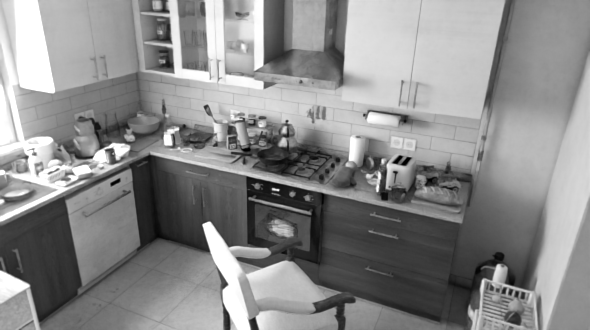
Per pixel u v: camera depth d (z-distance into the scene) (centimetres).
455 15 259.7
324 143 361.4
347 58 294.8
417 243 293.8
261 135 362.2
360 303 333.3
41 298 295.2
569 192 239.0
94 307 321.8
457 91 273.9
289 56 312.9
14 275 274.0
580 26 264.9
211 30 329.3
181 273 360.1
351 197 297.5
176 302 328.7
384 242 303.7
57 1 293.4
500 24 253.8
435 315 307.6
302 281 270.7
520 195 312.9
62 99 348.6
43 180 301.8
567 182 249.0
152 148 364.1
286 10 335.0
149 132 387.6
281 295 257.2
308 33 309.1
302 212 312.0
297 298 255.5
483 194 323.3
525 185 309.2
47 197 282.6
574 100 277.7
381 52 284.4
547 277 250.7
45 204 279.9
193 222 372.1
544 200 307.6
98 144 345.1
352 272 323.5
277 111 368.8
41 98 332.3
